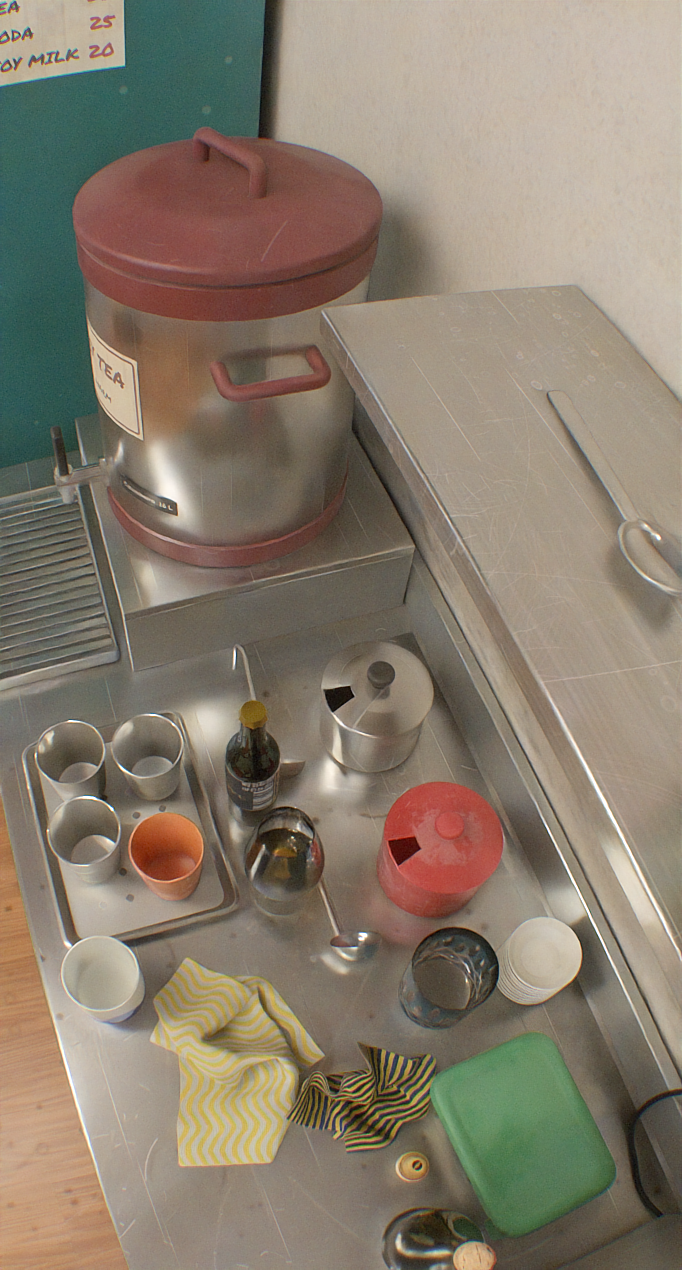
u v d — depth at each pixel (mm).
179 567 1001
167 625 1002
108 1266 1304
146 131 1116
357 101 912
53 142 1076
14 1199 1355
